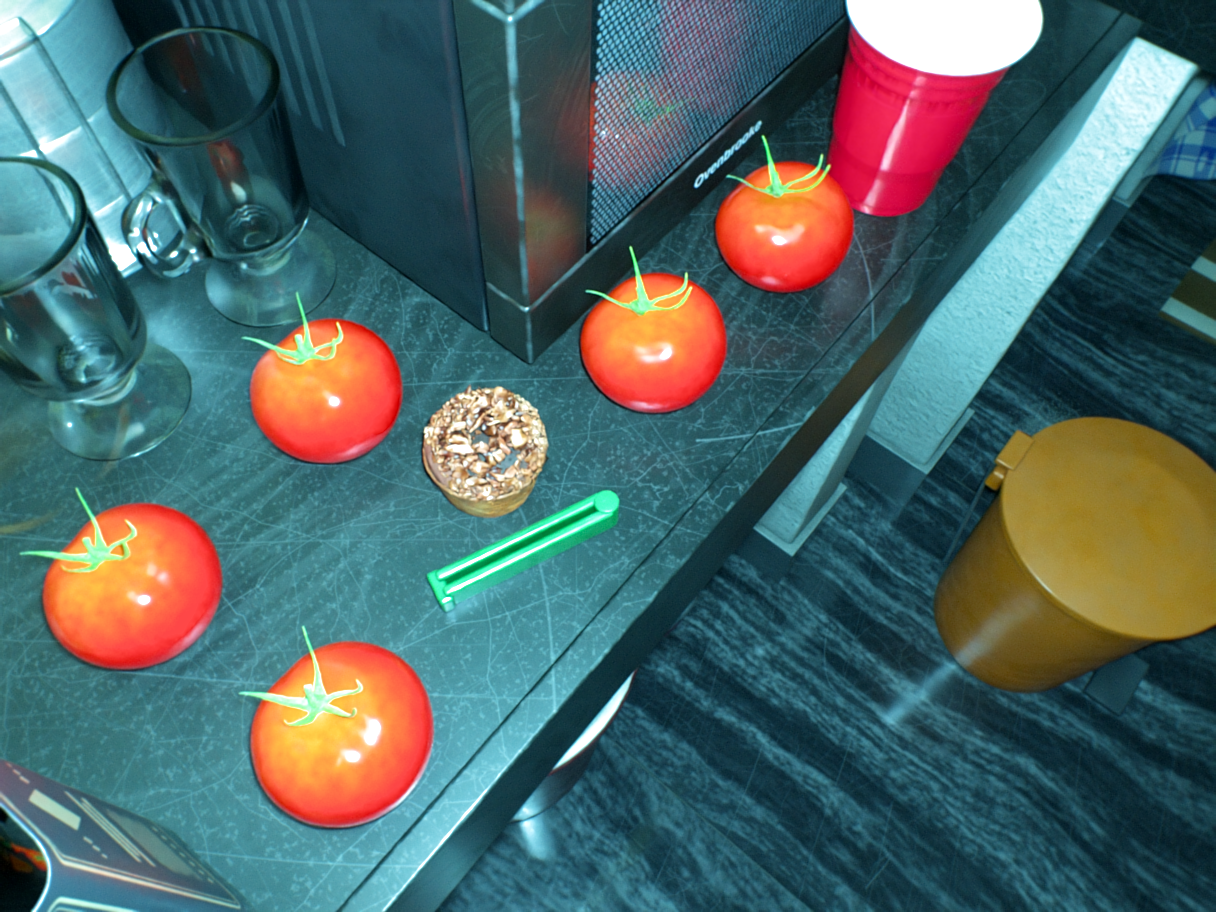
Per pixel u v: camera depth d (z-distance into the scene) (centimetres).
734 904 114.6
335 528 48.4
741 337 54.1
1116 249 162.8
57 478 49.6
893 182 55.4
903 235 57.7
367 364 46.2
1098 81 65.6
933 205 58.8
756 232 50.9
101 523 42.4
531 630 45.9
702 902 114.7
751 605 132.4
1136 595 99.1
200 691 44.4
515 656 45.3
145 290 55.4
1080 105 65.6
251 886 40.5
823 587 133.7
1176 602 99.0
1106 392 149.2
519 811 108.4
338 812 37.6
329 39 41.9
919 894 115.3
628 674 54.9
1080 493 104.3
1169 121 141.7
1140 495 104.1
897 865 116.8
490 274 47.0
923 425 126.1
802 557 135.8
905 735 124.2
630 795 120.5
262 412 46.0
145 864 30.3
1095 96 69.5
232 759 43.0
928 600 132.9
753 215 51.1
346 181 50.8
